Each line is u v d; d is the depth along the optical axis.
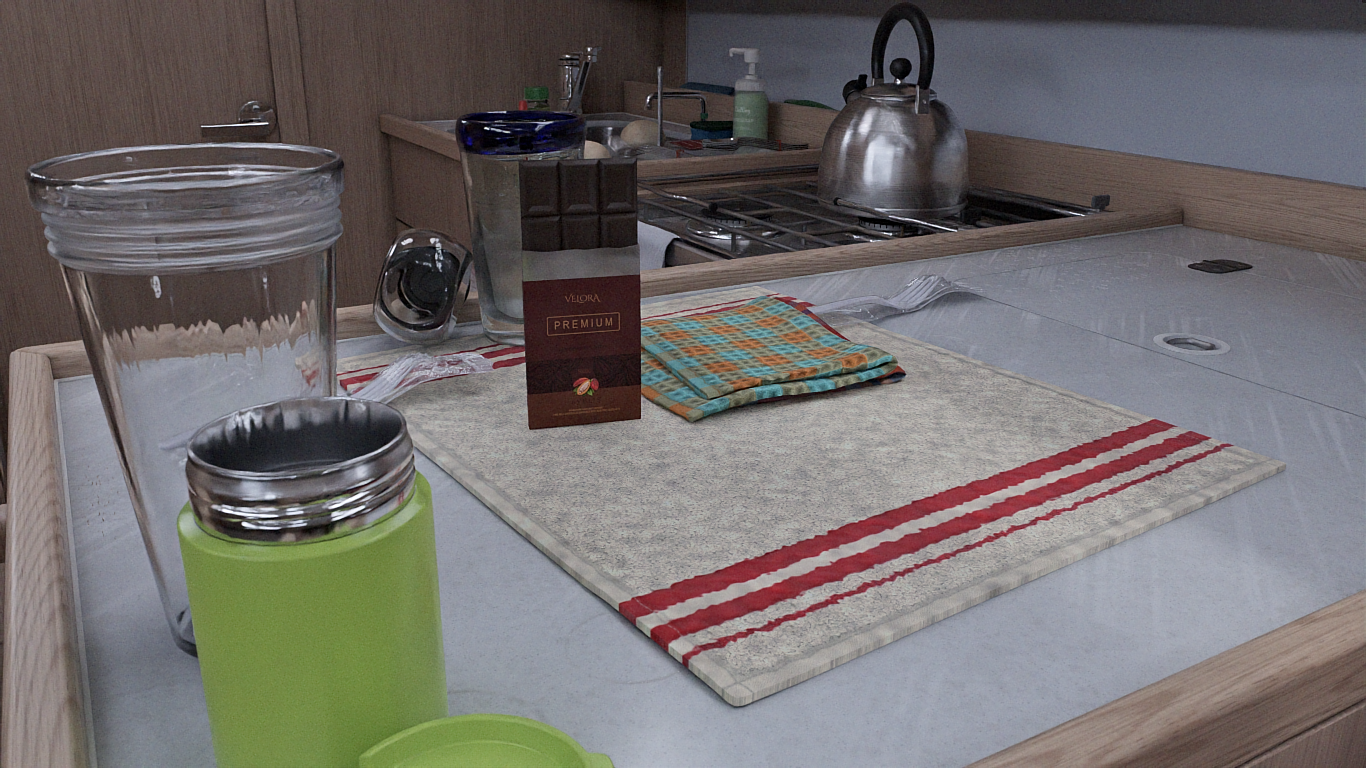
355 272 2.179
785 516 0.516
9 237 1.863
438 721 0.317
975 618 0.441
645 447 0.594
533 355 0.599
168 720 0.373
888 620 0.431
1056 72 1.477
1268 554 0.495
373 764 0.303
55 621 0.395
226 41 1.942
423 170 1.967
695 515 0.516
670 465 0.571
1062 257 1.069
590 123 2.221
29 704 0.349
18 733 0.335
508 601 0.449
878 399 0.669
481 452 0.585
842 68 1.866
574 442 0.599
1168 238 1.162
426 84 2.141
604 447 0.593
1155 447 0.603
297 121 2.033
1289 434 0.634
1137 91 1.373
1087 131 1.449
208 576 0.302
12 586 0.419
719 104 2.032
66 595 0.416
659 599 0.442
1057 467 0.575
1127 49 1.376
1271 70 1.220
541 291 0.588
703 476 0.559
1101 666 0.410
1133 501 0.537
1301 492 0.558
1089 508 0.529
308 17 1.997
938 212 1.306
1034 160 1.405
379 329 0.795
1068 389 0.704
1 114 1.805
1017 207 1.574
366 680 0.316
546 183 0.573
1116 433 0.622
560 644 0.420
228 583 0.299
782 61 2.011
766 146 1.748
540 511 0.518
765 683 0.389
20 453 0.538
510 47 2.204
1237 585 0.468
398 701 0.326
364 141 2.113
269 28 1.963
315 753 0.317
